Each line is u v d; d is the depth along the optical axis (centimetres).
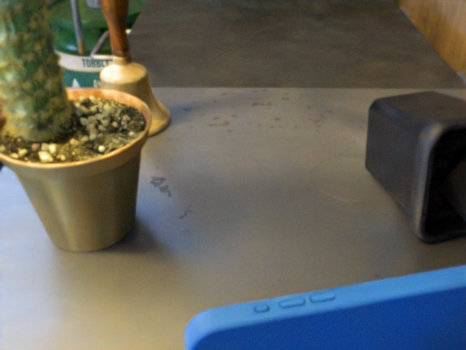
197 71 73.7
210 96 56.9
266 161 46.0
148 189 42.4
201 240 37.3
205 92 57.8
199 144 48.4
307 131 50.5
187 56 78.5
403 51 80.6
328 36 86.1
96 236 35.4
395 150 38.4
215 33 87.2
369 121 41.9
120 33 46.5
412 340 25.2
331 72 73.6
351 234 37.8
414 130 35.7
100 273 34.5
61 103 32.9
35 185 32.1
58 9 151.9
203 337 21.5
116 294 32.9
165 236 37.6
